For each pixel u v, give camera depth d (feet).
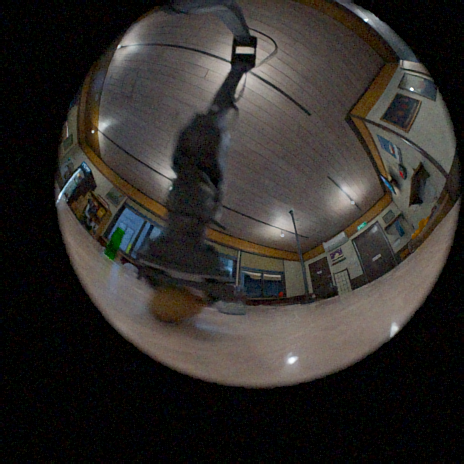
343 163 5.926
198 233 0.381
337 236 9.994
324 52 2.663
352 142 5.140
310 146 5.449
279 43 2.677
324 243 11.371
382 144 3.289
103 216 3.443
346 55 2.457
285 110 4.509
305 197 7.430
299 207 7.979
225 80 0.720
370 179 6.564
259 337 0.198
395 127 1.969
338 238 9.782
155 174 6.315
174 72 3.106
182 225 0.360
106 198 4.400
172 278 0.263
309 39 2.357
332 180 6.559
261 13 1.556
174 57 2.603
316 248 12.075
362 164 5.892
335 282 7.259
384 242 5.922
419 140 1.107
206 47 2.633
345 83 3.409
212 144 0.477
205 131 0.507
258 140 5.336
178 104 4.096
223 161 0.601
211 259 0.355
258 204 7.754
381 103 2.506
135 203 6.307
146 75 2.721
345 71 3.030
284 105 4.382
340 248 9.539
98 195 3.761
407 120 1.454
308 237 10.657
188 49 2.484
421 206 1.895
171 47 2.173
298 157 5.818
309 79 3.603
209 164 0.522
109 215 4.004
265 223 8.897
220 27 2.012
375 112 2.807
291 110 4.496
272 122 4.841
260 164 6.070
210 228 9.446
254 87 3.947
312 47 2.612
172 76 3.207
